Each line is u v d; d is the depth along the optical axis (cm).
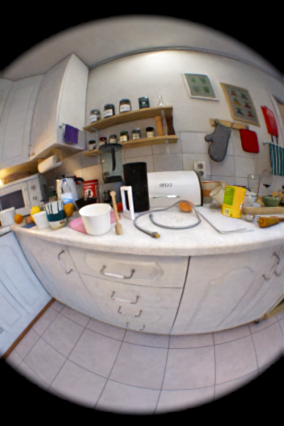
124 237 27.1
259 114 37.2
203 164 64.2
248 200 32.6
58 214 34.4
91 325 61.1
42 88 36.6
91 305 48.0
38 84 32.8
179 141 66.0
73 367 20.9
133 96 60.2
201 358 27.9
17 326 24.9
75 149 75.0
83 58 31.9
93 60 38.9
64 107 48.1
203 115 55.3
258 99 30.0
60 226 36.4
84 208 31.2
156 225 32.5
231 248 19.3
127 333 56.9
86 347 40.8
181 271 27.2
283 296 19.9
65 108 49.3
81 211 29.6
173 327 40.1
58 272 44.3
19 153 52.5
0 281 30.4
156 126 66.3
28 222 46.5
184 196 49.1
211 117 54.2
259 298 24.4
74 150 76.5
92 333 54.0
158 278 29.8
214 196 40.0
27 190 65.5
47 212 32.2
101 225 28.6
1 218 43.9
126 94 60.3
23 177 66.0
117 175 59.2
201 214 35.8
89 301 46.4
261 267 21.1
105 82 57.1
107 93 61.7
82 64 38.5
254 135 45.1
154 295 32.6
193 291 28.8
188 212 41.2
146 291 32.7
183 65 38.2
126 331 58.7
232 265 23.4
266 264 20.4
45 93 38.5
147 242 24.1
